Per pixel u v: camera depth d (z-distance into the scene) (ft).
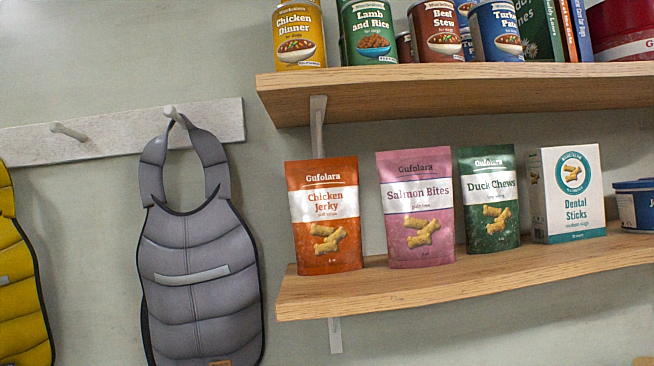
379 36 1.436
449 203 1.699
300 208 1.773
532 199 1.890
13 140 2.034
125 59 2.138
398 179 1.728
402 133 2.181
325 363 2.120
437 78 1.363
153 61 2.144
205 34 2.161
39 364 1.914
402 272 1.622
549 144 2.215
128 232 2.105
